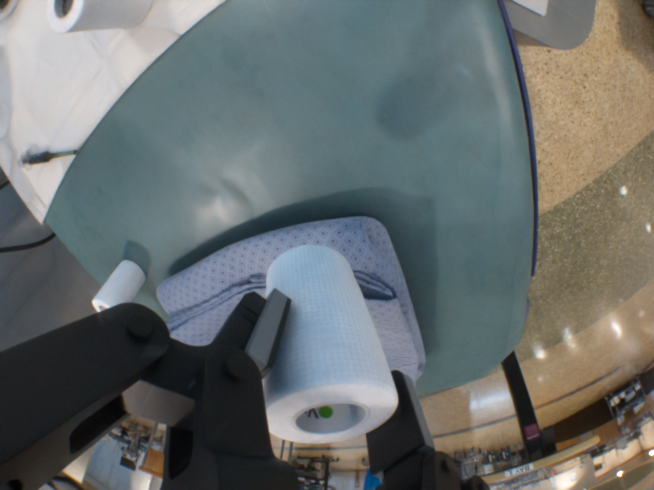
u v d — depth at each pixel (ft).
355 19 0.485
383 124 0.643
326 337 0.251
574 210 2.952
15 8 0.288
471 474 13.048
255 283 0.843
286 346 0.253
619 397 9.030
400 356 0.999
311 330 0.261
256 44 0.530
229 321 0.208
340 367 0.221
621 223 2.938
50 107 0.572
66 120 0.612
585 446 1.049
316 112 0.635
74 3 0.239
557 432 12.070
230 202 0.813
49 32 0.404
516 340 1.233
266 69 0.570
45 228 2.396
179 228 0.885
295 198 0.792
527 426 1.907
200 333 0.929
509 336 1.197
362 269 0.696
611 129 2.125
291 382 0.215
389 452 0.226
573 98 2.059
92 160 0.723
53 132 0.633
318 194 0.779
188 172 0.753
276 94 0.610
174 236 0.909
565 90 2.033
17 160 0.688
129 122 0.646
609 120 2.065
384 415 0.252
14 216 1.952
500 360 1.359
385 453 0.229
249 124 0.661
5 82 0.460
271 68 0.568
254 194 0.792
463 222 0.801
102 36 0.463
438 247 0.868
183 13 0.462
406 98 0.595
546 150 2.525
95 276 1.122
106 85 0.559
